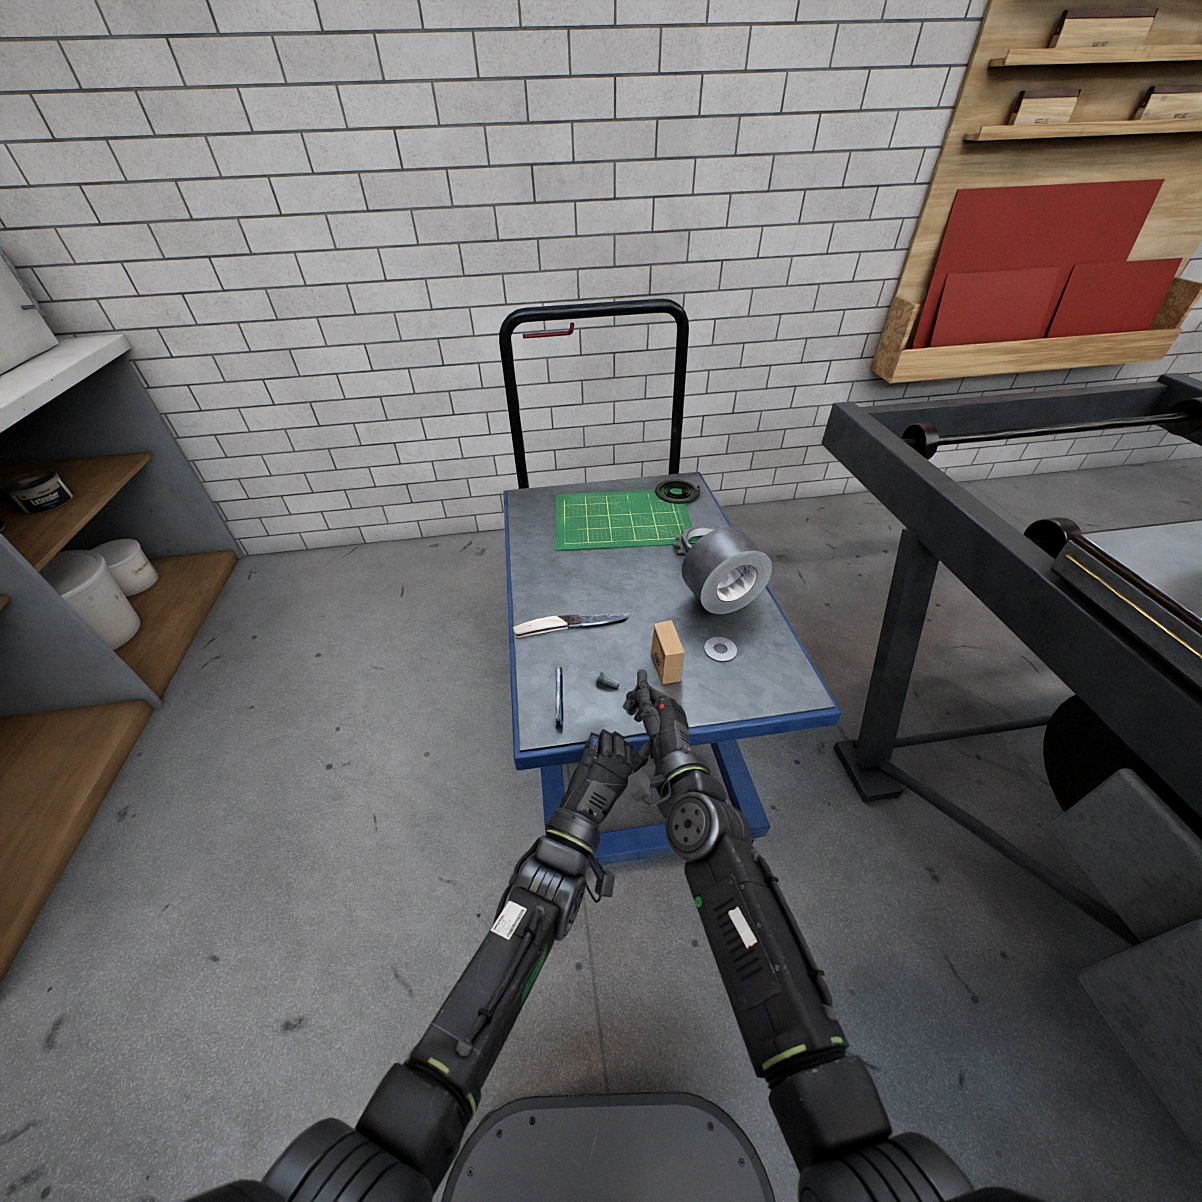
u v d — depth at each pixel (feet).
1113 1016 2.254
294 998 3.496
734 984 1.454
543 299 5.551
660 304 3.728
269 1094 3.153
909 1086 3.106
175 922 3.848
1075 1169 2.849
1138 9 4.560
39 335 4.804
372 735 4.976
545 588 3.333
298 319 5.357
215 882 4.045
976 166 5.255
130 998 3.519
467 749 4.839
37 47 3.946
